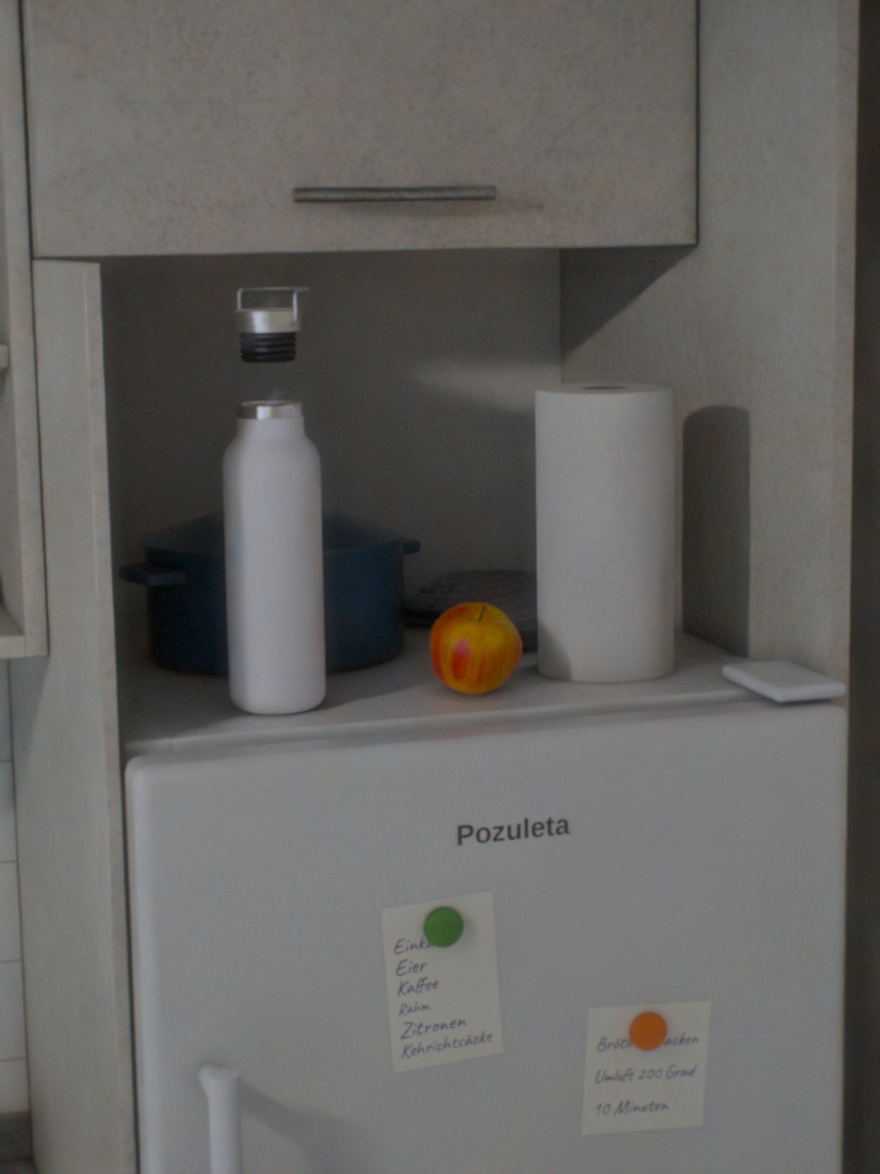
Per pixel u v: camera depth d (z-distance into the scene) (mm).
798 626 1754
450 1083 1614
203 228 1753
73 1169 1863
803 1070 1704
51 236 1718
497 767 1587
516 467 2231
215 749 1560
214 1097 1498
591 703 1675
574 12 1820
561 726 1614
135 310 2090
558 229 1844
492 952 1607
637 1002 1651
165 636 1818
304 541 1629
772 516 1786
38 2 1688
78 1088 1796
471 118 1807
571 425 1719
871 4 1812
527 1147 1641
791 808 1666
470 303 2190
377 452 2184
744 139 1791
